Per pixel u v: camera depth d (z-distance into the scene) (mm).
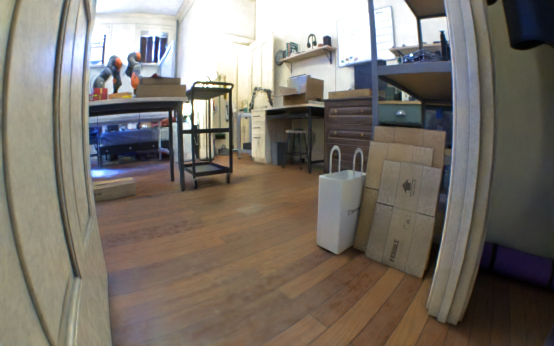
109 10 3947
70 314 221
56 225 240
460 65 447
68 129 348
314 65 3465
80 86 492
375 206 999
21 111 129
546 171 443
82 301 289
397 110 1942
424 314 571
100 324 381
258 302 723
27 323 85
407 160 905
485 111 405
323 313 662
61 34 246
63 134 307
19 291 87
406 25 2160
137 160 4302
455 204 503
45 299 145
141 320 575
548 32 181
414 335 504
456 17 423
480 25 366
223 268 915
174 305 671
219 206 1679
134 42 4755
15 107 113
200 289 771
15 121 116
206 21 3973
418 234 800
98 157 3650
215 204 1721
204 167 2608
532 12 211
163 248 1034
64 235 291
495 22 571
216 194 1984
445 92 1226
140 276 792
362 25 2653
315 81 2842
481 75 398
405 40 2213
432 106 1657
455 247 502
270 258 1002
